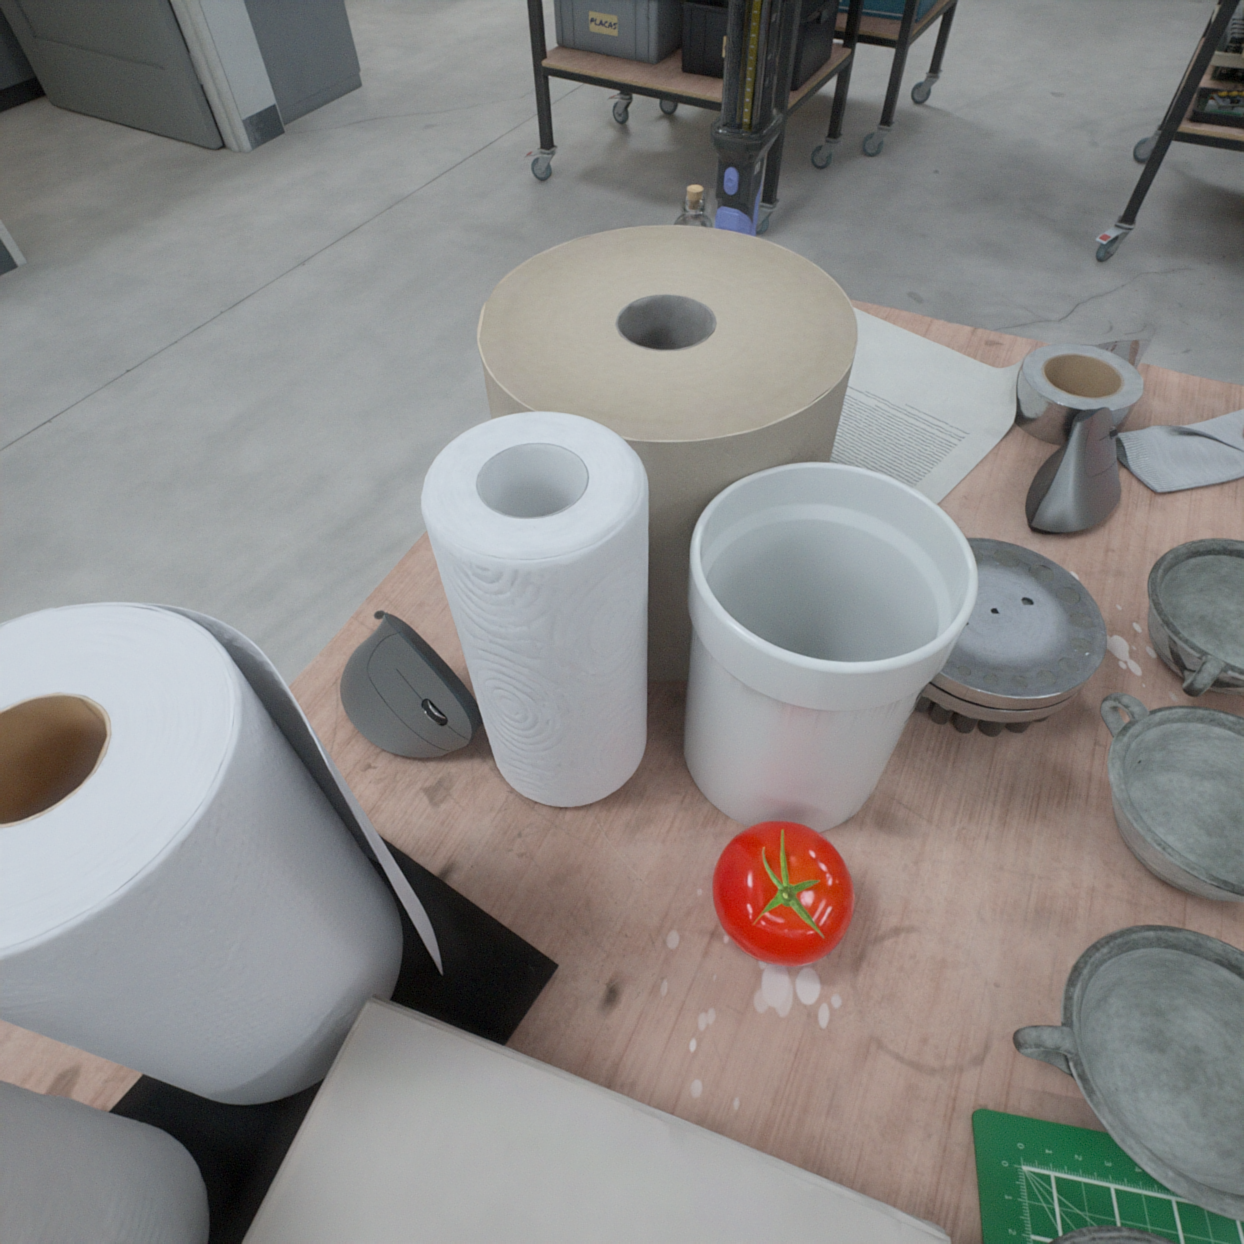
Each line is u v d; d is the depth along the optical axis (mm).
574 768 455
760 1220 314
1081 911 453
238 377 2165
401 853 477
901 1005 425
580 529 327
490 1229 312
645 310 477
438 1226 313
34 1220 261
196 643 287
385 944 412
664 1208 316
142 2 2708
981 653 495
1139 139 2922
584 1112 336
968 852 474
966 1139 389
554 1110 336
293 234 2637
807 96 2383
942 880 465
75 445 2003
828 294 466
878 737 403
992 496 656
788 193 2743
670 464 401
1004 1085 402
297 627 1638
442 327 2293
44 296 2428
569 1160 326
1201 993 401
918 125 3046
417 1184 321
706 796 495
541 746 435
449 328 2289
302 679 560
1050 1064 407
